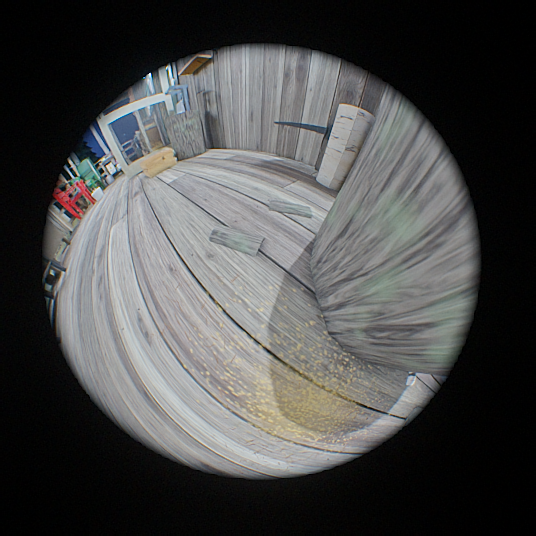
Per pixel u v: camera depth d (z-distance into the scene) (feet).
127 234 0.945
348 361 0.479
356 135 0.649
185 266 0.793
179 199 1.212
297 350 0.544
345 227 0.415
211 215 1.071
